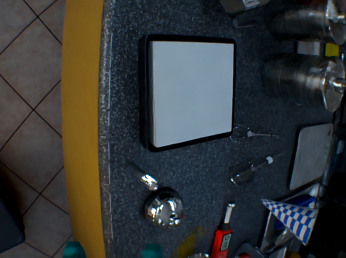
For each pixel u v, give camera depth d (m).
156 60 0.400
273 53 0.592
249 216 0.706
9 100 1.052
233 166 0.615
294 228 0.539
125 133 0.451
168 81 0.420
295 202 0.819
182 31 0.462
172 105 0.434
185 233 0.585
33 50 1.061
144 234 0.523
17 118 1.091
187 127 0.460
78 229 0.937
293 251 0.919
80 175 0.755
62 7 1.080
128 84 0.433
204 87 0.460
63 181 1.283
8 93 1.042
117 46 0.407
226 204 0.620
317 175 0.861
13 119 1.081
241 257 0.686
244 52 0.553
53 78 1.146
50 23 1.071
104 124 0.432
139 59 0.418
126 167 0.466
